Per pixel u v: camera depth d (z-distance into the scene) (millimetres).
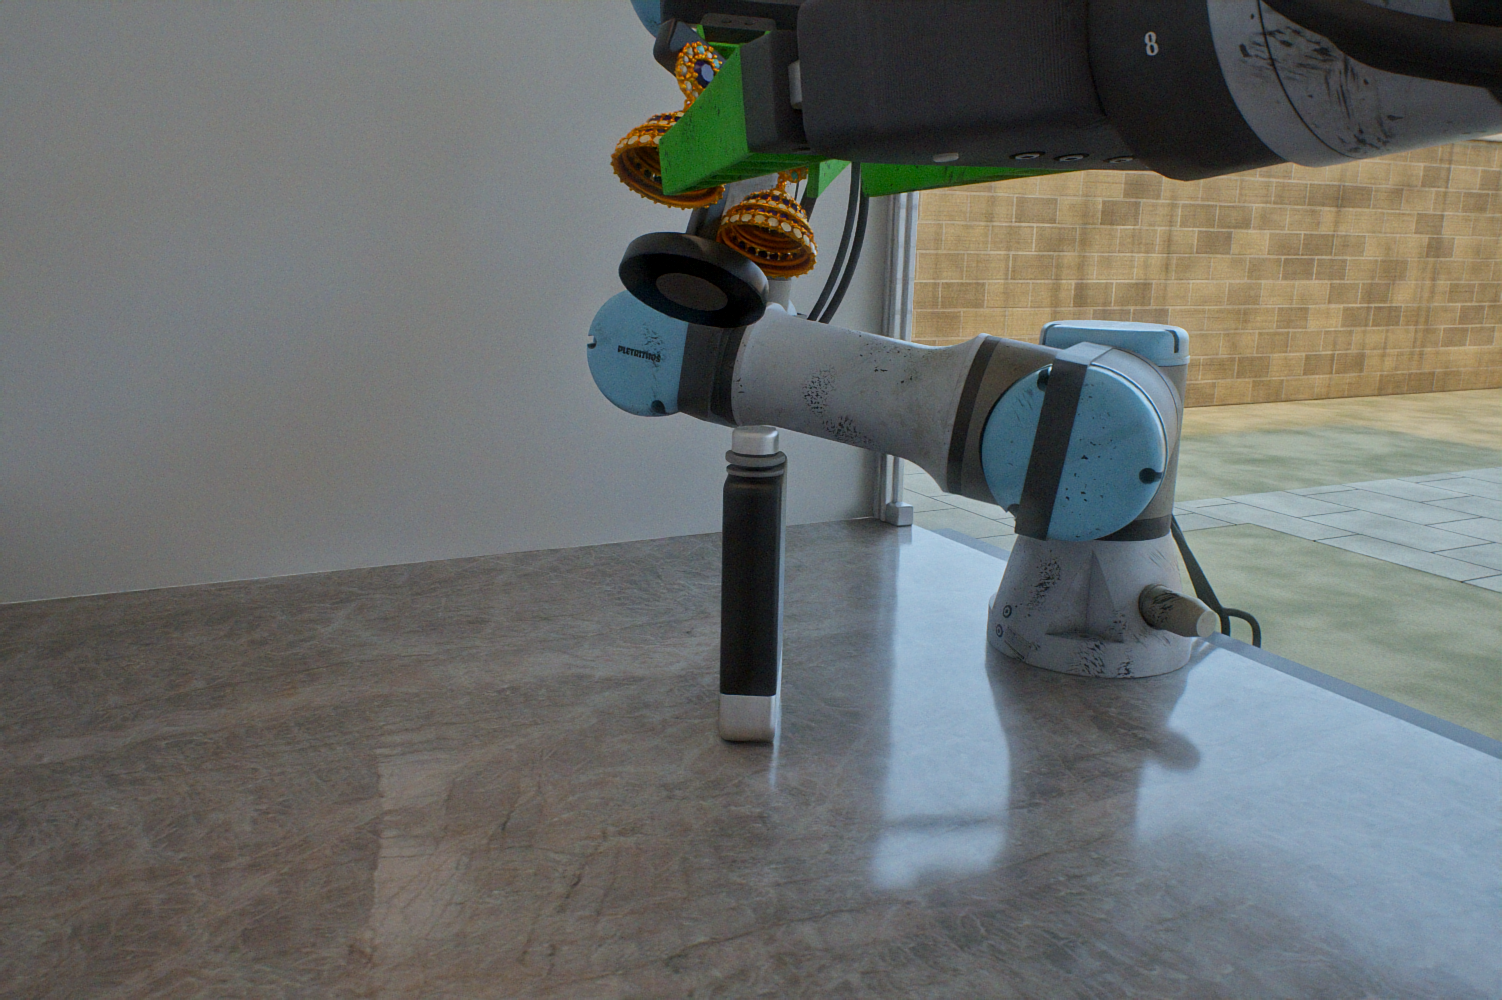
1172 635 733
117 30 775
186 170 809
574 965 434
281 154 832
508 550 966
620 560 955
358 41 839
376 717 644
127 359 816
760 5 495
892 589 895
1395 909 483
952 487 651
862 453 1099
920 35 245
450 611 821
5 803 541
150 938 443
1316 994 427
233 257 832
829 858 511
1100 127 253
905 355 656
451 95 874
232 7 801
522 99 897
